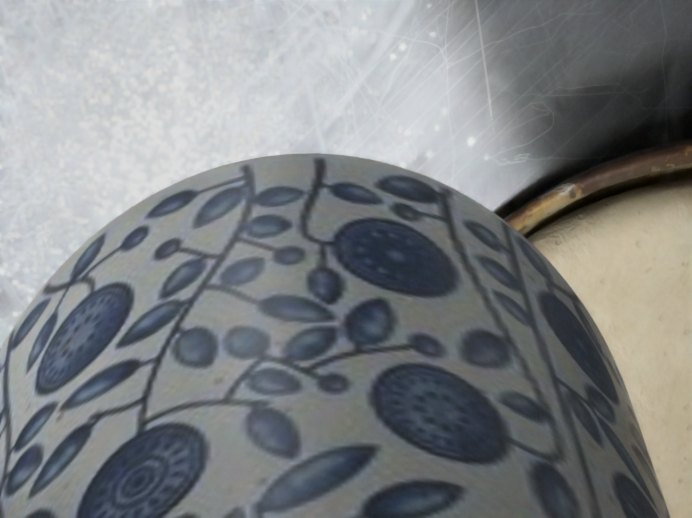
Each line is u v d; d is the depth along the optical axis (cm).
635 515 17.3
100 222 47.8
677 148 45.4
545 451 16.8
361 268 18.3
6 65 45.6
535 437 16.9
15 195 47.3
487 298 18.7
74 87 46.0
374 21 45.4
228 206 19.4
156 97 46.1
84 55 45.6
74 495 16.5
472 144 47.1
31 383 19.0
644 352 48.7
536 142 47.1
